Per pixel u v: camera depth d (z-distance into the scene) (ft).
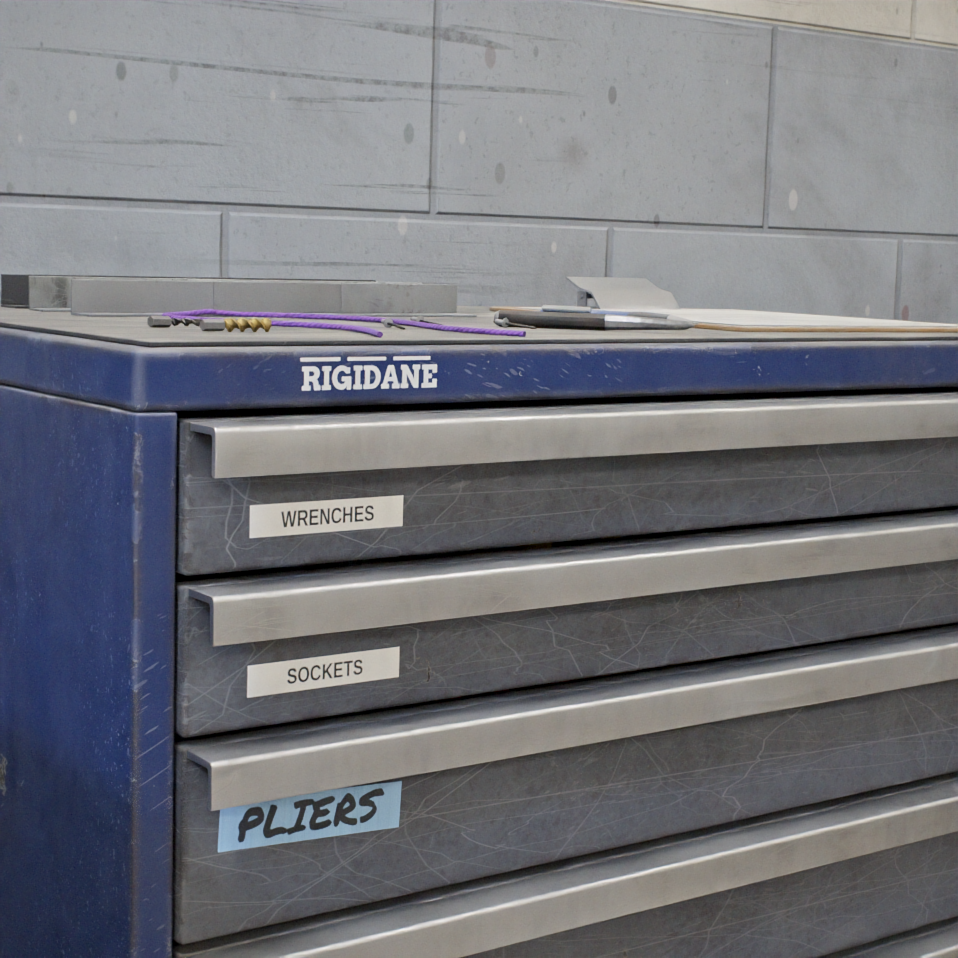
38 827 3.188
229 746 2.928
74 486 2.992
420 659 3.154
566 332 3.573
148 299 3.786
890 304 6.384
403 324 3.652
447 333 3.383
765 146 5.936
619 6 5.507
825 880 3.854
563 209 5.471
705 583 3.422
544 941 3.402
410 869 3.195
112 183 4.603
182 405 2.840
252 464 2.813
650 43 5.596
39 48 4.448
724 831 3.665
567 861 3.455
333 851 3.093
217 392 2.873
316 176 4.952
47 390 3.065
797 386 3.648
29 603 3.170
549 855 3.384
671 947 3.604
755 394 4.930
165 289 3.808
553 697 3.313
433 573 3.060
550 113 5.399
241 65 4.778
